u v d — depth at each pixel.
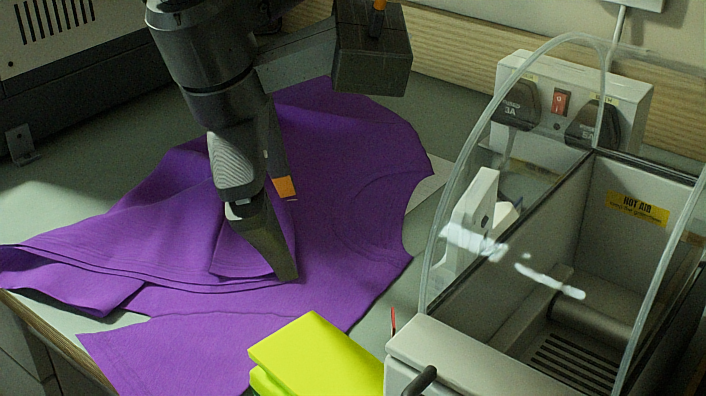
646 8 0.785
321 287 0.637
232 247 0.672
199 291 0.632
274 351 0.517
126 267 0.650
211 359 0.567
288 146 0.839
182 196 0.718
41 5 0.782
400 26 0.469
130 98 0.921
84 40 0.839
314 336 0.529
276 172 0.607
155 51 0.926
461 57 0.955
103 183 0.783
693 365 0.562
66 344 0.599
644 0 0.782
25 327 0.692
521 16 0.897
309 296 0.628
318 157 0.819
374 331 0.596
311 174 0.789
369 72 0.451
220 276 0.641
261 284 0.639
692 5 0.764
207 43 0.434
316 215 0.726
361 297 0.625
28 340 0.750
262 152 0.478
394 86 0.459
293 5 0.471
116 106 0.933
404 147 0.836
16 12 0.761
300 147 0.837
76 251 0.658
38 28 0.788
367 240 0.694
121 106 0.933
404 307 0.620
